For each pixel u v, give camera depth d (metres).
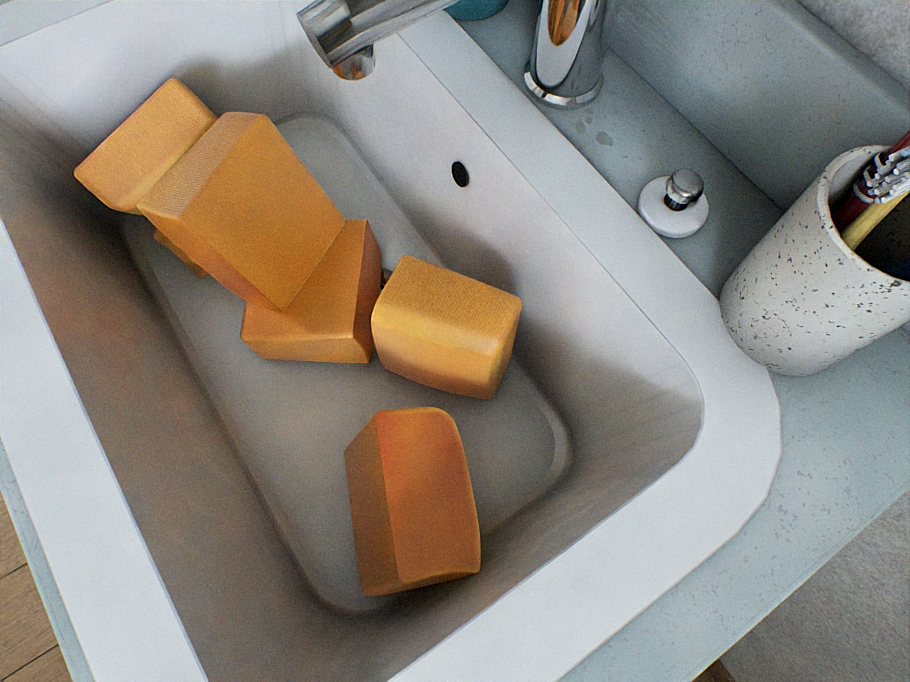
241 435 0.441
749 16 0.305
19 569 1.040
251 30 0.482
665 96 0.385
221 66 0.488
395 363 0.415
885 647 0.525
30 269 0.336
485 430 0.445
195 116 0.420
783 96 0.313
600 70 0.372
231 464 0.415
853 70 0.276
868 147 0.249
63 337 0.323
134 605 0.263
